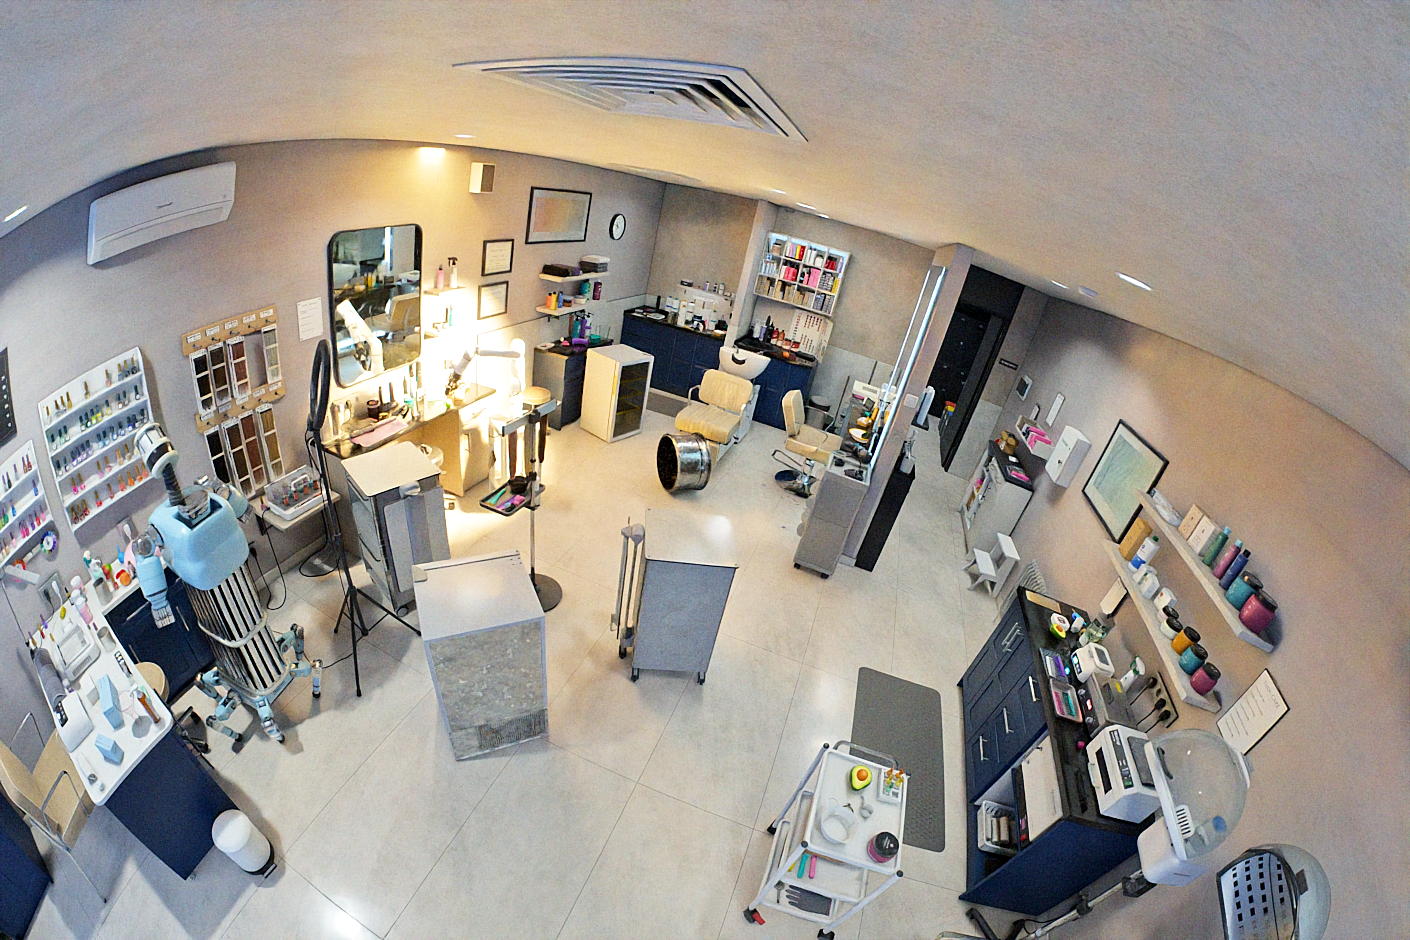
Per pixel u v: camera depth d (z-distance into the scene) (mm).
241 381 2006
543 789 2217
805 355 6177
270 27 274
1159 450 2532
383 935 1471
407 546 2504
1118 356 3294
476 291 3662
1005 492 4415
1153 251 813
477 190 3071
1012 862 1871
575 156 3246
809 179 1974
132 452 1502
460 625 1825
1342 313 386
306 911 1406
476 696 2024
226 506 1487
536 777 2256
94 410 1205
